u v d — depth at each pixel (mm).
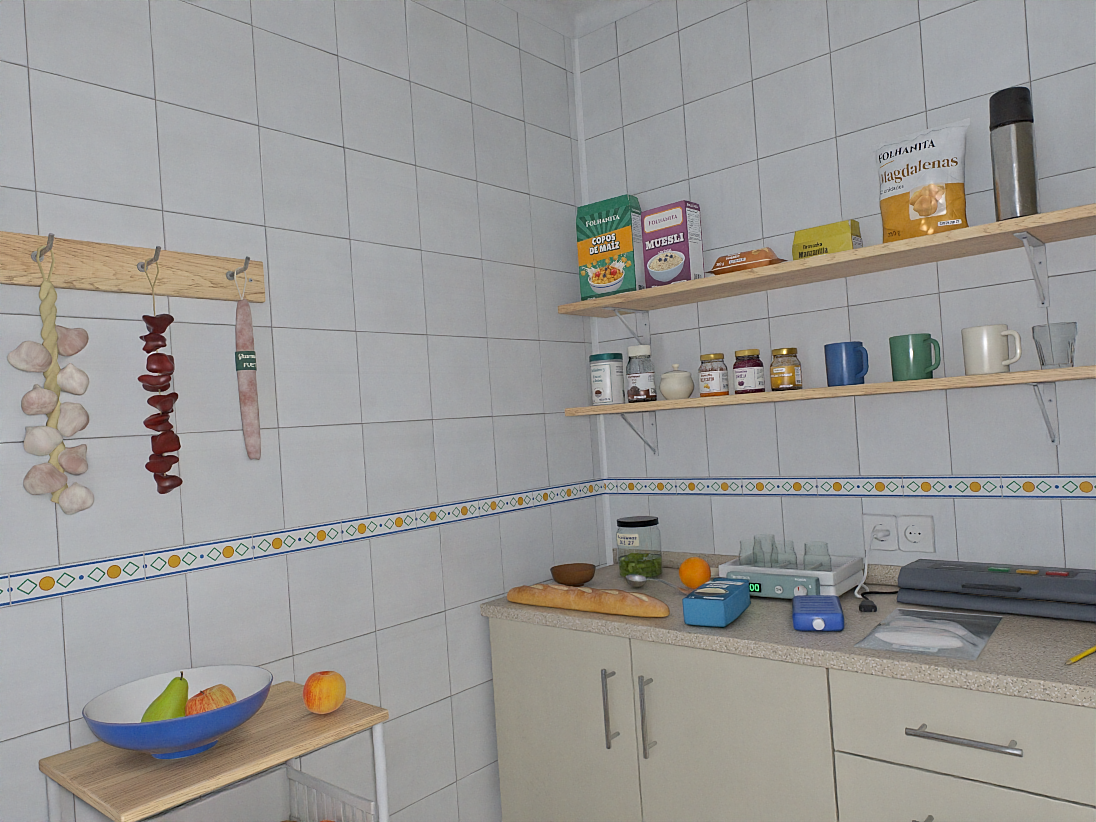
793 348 1861
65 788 1275
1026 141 1528
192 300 1475
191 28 1502
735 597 1608
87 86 1359
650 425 2263
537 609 1841
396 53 1873
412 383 1854
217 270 1494
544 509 2175
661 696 1636
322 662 1636
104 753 1247
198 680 1374
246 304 1481
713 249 2121
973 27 1700
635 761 1685
